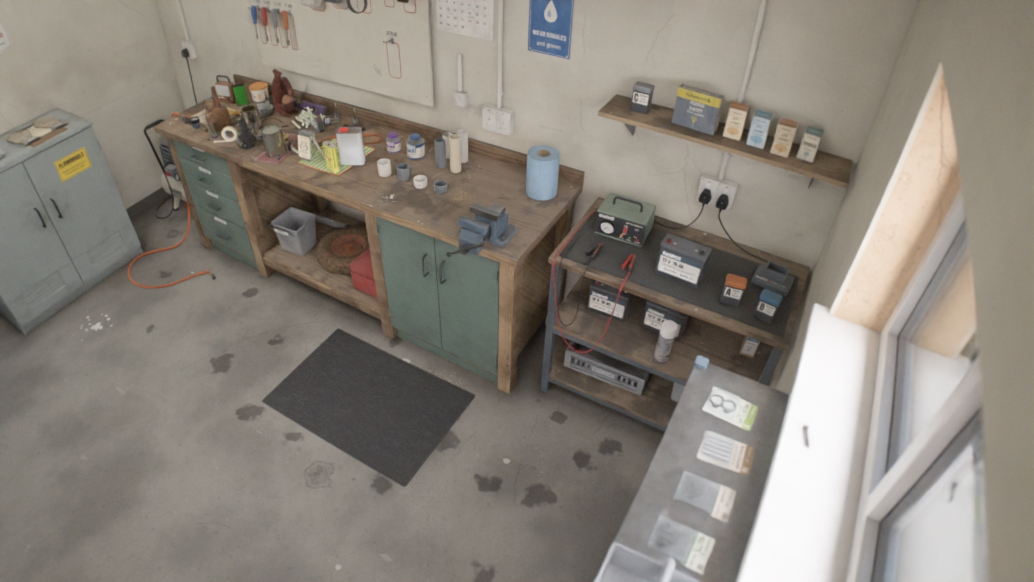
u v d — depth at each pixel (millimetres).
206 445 2740
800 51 2022
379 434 2827
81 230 3341
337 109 3352
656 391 2879
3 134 3090
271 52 3339
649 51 2311
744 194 2452
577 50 2463
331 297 3536
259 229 3450
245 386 3018
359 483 2630
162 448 2712
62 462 2612
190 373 3067
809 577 1046
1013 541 343
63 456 2637
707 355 2602
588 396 2892
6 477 2526
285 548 2381
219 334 3287
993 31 786
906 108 1384
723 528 1239
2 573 2188
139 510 2462
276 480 2621
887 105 1766
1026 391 399
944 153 1210
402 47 2860
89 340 3214
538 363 3187
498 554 2400
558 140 2769
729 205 2469
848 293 1521
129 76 3709
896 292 1447
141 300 3477
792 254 2489
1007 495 372
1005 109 644
